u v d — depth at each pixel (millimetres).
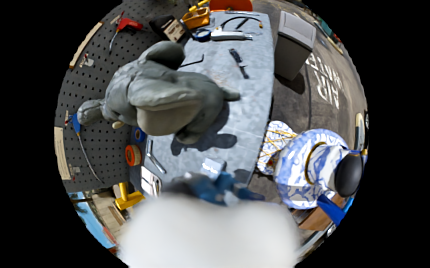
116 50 146
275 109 949
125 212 2017
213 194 85
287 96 902
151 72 89
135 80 74
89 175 137
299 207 190
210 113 186
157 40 290
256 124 221
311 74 749
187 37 315
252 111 226
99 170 199
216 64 261
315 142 199
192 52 294
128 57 217
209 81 169
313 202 163
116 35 95
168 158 289
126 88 73
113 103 75
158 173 302
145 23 164
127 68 74
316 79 720
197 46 290
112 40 92
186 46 308
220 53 260
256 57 225
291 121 883
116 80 67
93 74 105
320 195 153
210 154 250
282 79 920
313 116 773
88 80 94
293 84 871
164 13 190
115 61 172
